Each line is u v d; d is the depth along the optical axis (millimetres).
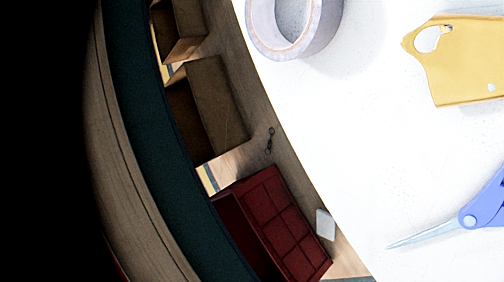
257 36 272
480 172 292
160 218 367
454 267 326
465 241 314
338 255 1018
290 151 950
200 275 416
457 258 322
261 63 322
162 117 463
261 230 816
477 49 242
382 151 310
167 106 481
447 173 299
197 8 900
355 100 303
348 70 298
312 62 305
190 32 853
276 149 965
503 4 252
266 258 1044
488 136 282
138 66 425
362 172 322
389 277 353
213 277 441
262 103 936
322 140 324
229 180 1082
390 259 344
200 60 853
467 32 240
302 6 294
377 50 286
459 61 247
